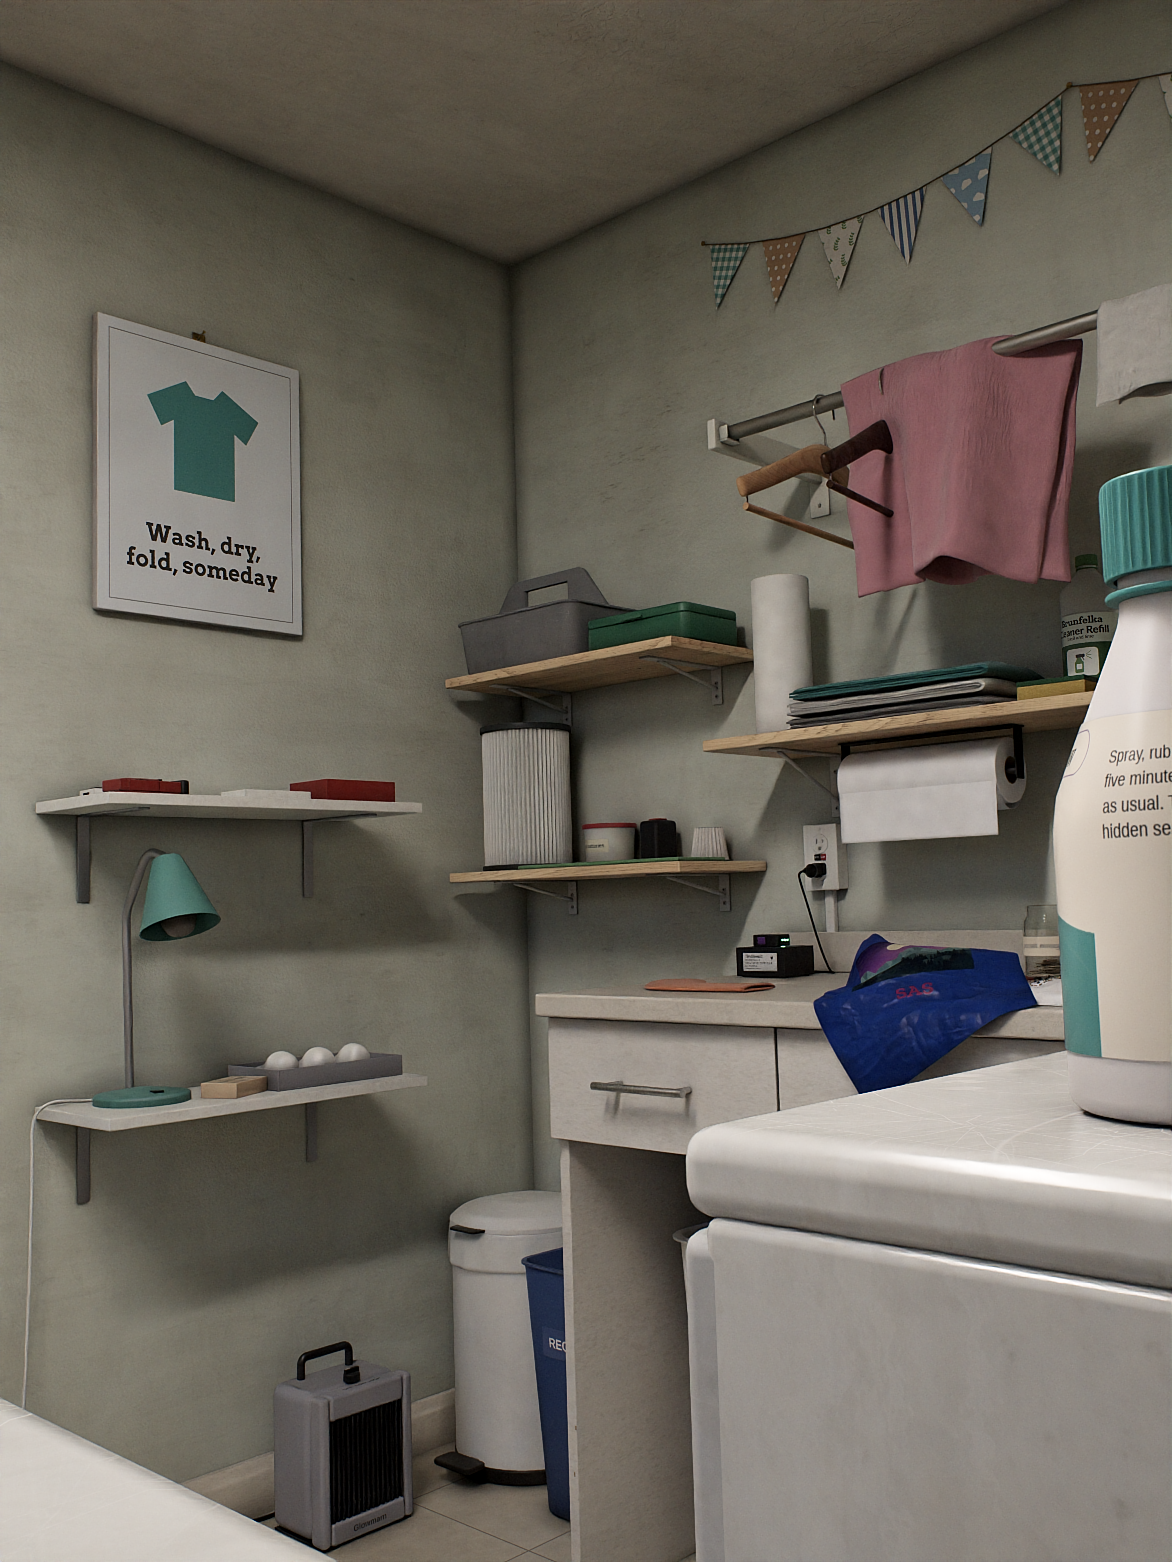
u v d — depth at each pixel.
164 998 2.443
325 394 2.794
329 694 2.743
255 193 2.712
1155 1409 0.261
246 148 2.662
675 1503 2.266
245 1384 2.495
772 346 2.680
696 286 2.815
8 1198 2.225
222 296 2.641
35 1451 0.145
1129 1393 0.265
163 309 2.549
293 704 2.681
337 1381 2.438
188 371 2.554
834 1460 0.308
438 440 2.997
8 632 2.298
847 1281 0.307
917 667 2.440
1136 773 0.325
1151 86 2.200
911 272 2.480
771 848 2.635
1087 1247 0.271
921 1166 0.298
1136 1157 0.285
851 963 2.464
